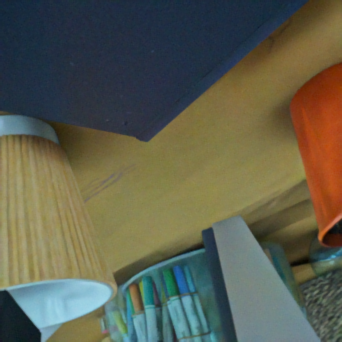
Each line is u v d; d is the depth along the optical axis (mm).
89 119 265
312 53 358
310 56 360
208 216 566
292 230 708
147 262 643
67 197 301
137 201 481
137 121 279
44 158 308
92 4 200
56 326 791
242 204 566
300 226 703
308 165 377
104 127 275
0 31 197
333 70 375
